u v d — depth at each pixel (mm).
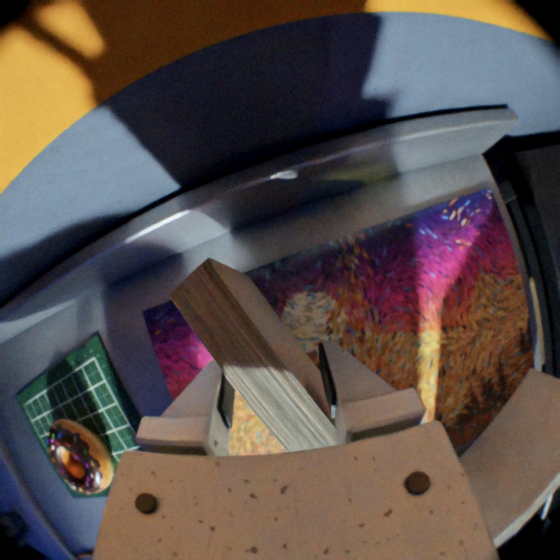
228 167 152
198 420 78
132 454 62
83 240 161
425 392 190
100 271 183
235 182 147
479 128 135
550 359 215
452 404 186
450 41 71
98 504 227
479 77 98
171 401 219
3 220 91
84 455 187
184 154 123
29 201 93
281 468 57
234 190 148
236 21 57
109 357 228
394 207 204
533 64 73
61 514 238
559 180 177
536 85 96
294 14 58
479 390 183
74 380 231
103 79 59
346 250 204
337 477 52
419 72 97
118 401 223
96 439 210
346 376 93
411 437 57
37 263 154
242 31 62
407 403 71
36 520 238
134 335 225
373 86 107
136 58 57
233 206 167
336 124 138
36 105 51
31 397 241
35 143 66
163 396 220
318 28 66
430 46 77
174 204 151
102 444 212
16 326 214
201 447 70
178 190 157
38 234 123
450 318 191
